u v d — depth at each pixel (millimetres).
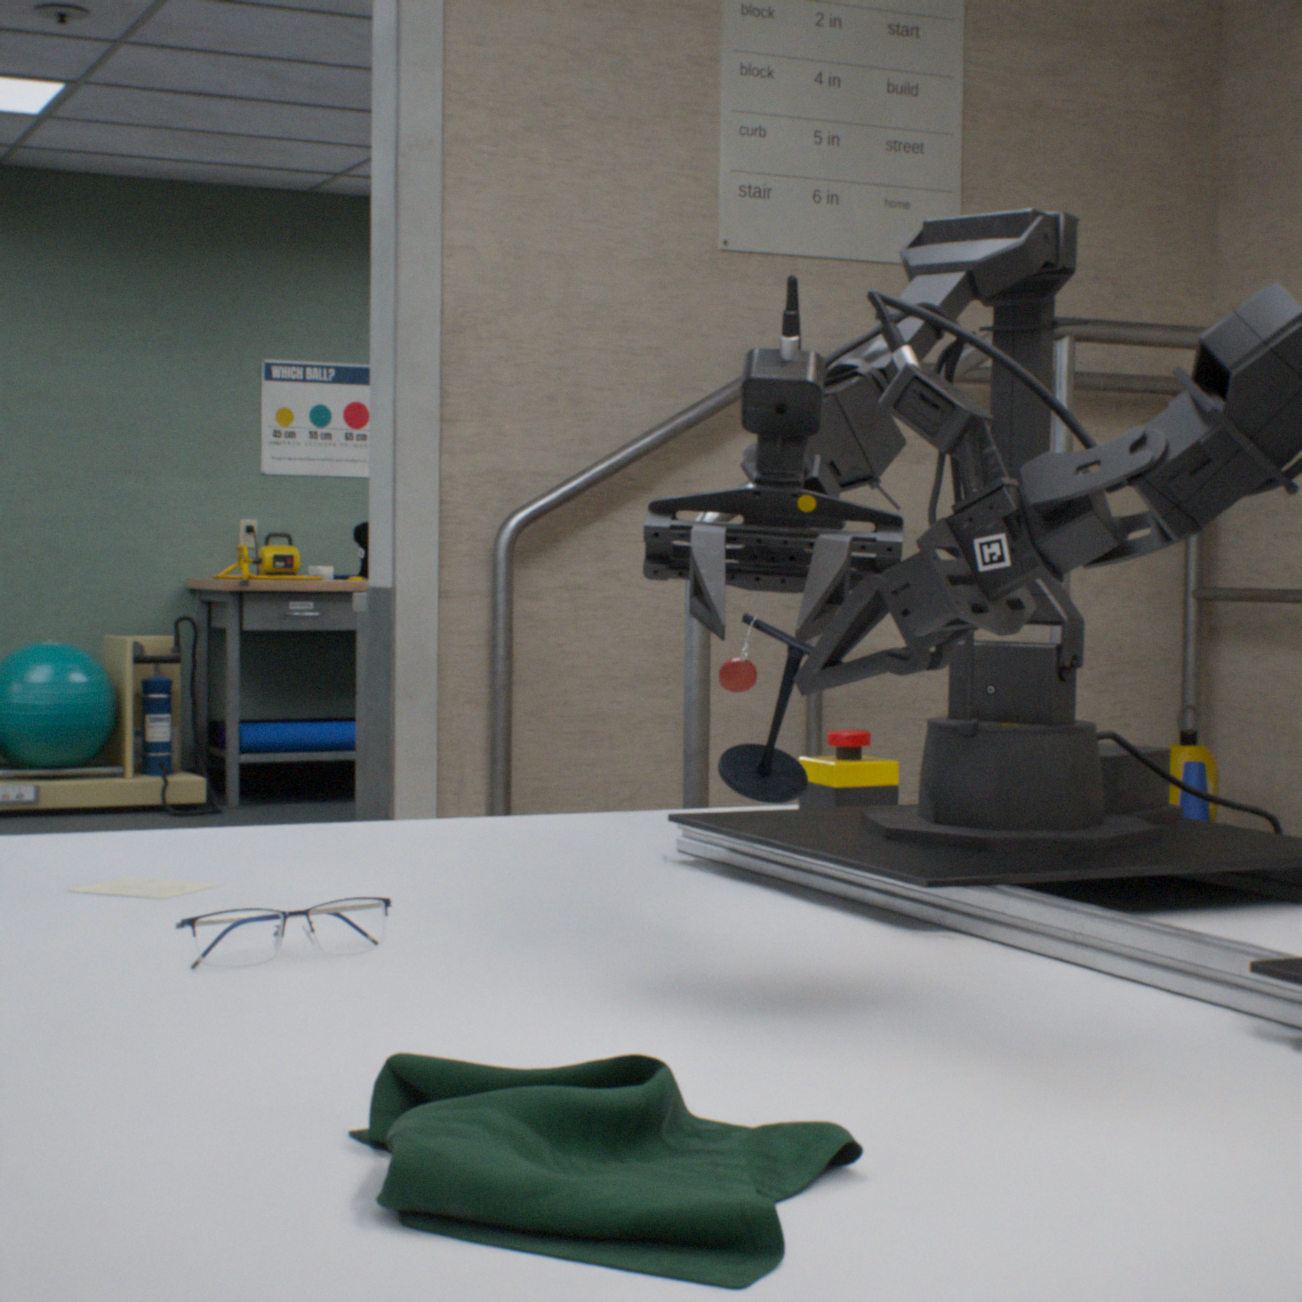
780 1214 796
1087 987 1234
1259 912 1511
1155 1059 1055
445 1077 874
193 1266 730
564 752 3841
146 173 8602
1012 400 1628
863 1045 1078
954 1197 821
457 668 3752
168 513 8806
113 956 1291
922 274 1552
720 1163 833
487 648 3773
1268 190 4248
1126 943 1256
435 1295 704
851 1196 820
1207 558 4409
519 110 3754
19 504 8561
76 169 8534
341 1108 942
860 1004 1178
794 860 1623
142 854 1733
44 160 8349
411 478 3688
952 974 1268
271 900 1510
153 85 6991
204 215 8814
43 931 1374
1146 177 4306
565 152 3793
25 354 8546
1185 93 4336
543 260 3785
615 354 3849
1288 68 4195
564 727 3839
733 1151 844
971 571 1112
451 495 3733
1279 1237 776
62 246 8587
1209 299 4383
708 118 3904
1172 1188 836
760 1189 819
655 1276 726
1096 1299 708
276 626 8423
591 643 3854
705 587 1237
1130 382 4228
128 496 8736
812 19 3977
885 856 1499
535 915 1460
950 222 1588
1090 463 1086
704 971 1268
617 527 3865
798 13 3965
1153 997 1207
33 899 1501
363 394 9116
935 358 4122
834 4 3995
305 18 6098
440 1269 730
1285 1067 1041
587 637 3850
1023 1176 850
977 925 1394
